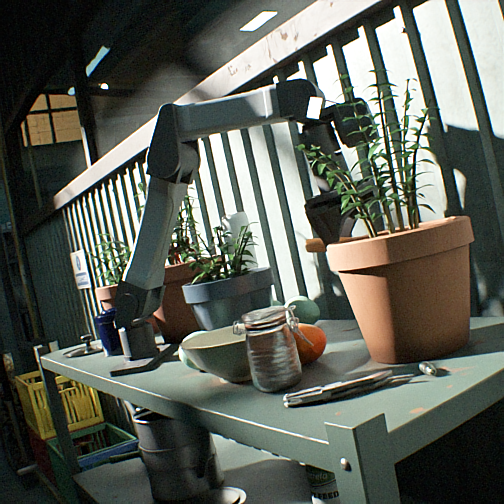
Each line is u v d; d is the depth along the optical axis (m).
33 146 5.939
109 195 2.202
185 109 0.988
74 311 2.953
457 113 0.882
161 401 0.785
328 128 0.927
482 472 0.957
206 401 0.706
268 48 1.194
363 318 0.700
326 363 0.773
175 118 0.986
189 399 0.733
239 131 1.373
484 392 0.542
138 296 1.043
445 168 0.918
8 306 4.868
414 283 0.649
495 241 0.868
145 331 1.067
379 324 0.680
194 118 0.988
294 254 1.297
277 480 1.234
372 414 0.527
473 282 0.917
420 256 0.636
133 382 0.911
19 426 2.950
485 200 0.871
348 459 0.458
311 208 0.975
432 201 0.959
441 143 0.917
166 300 1.211
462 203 0.908
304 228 1.259
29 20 2.854
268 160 1.300
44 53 2.657
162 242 1.039
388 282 0.657
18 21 3.014
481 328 0.757
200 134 0.998
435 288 0.651
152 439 1.216
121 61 3.754
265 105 0.945
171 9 3.102
